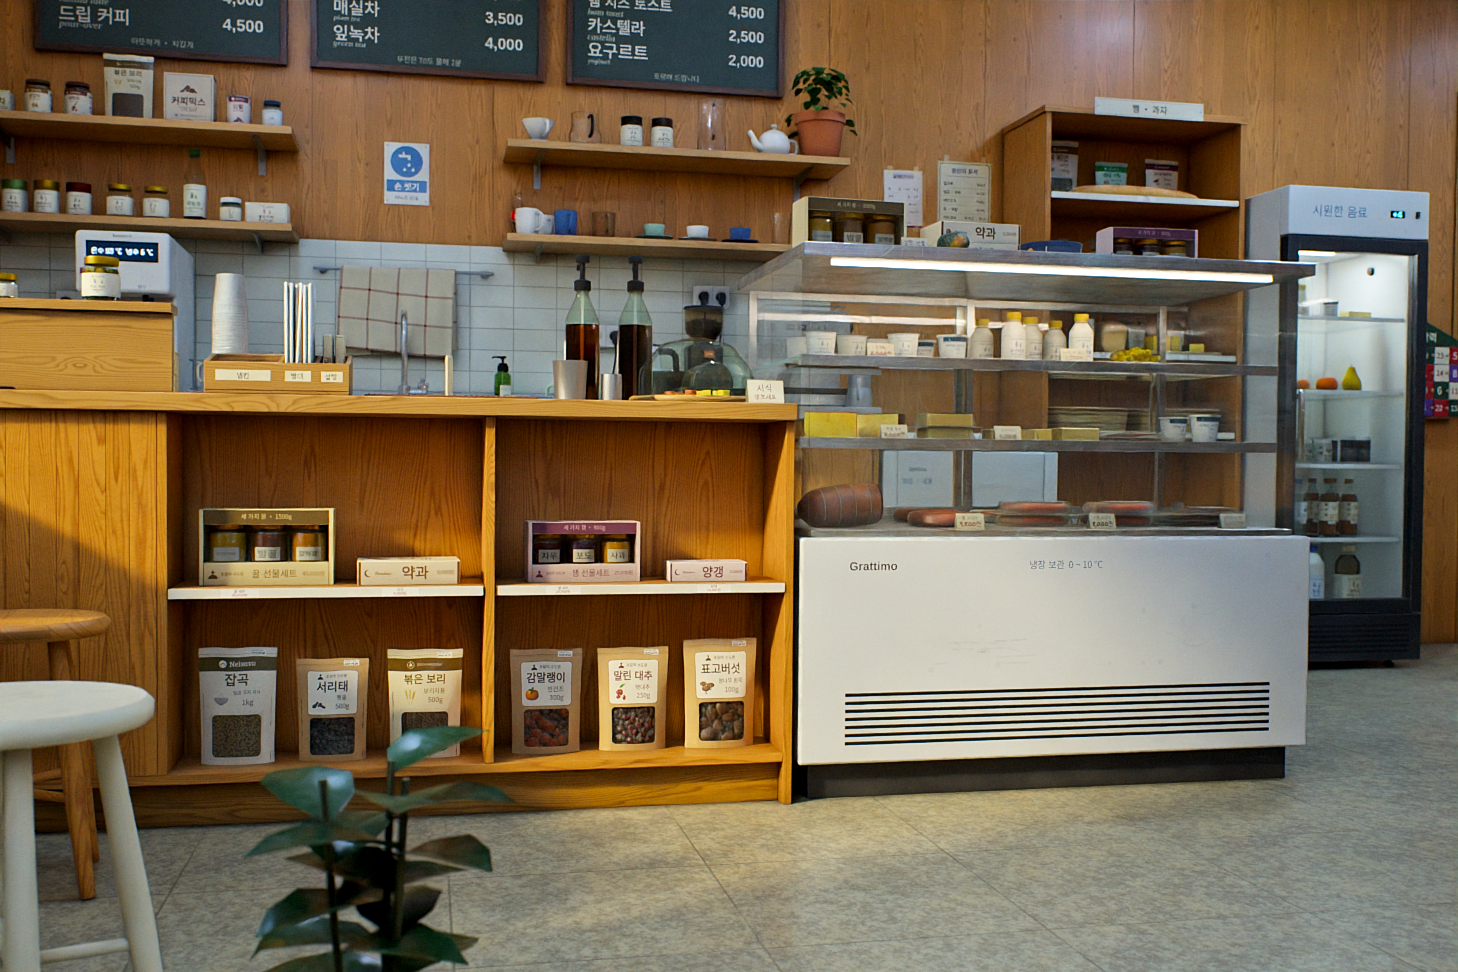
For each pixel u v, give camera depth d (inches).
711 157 195.14
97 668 108.21
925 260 121.78
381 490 120.00
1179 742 127.87
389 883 51.41
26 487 106.81
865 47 210.76
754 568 127.12
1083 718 125.77
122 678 108.62
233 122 184.69
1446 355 229.64
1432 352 229.25
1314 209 200.02
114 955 82.38
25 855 58.58
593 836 109.39
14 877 58.26
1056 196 201.35
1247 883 98.56
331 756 114.91
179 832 109.50
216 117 186.61
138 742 108.98
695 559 125.94
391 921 51.93
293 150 193.02
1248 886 97.86
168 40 189.12
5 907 58.23
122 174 189.27
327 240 194.64
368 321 193.72
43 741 58.09
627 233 203.91
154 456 108.69
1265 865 103.05
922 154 213.09
